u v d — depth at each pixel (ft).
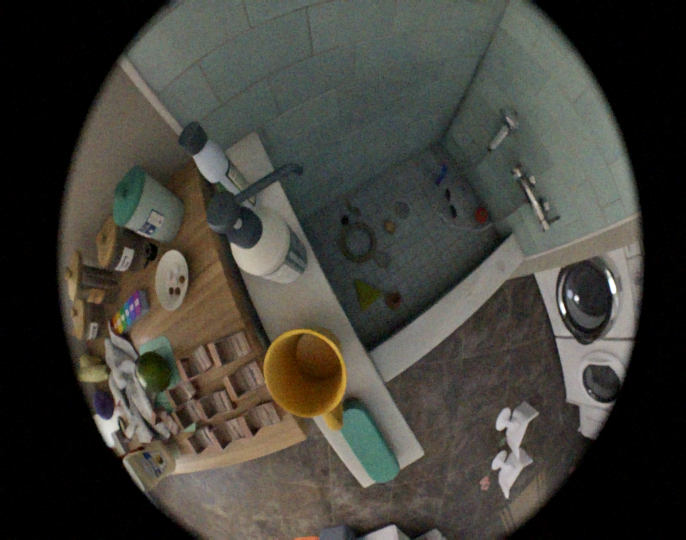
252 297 1.154
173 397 0.822
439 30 1.179
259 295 1.157
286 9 0.680
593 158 1.004
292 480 3.231
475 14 1.014
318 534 2.850
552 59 0.866
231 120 1.148
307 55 1.038
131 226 0.734
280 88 1.167
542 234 2.181
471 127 2.559
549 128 1.403
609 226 1.046
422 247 3.088
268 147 1.590
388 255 3.069
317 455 3.378
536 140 1.659
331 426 0.719
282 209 1.243
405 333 2.536
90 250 0.841
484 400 3.529
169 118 0.789
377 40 1.138
